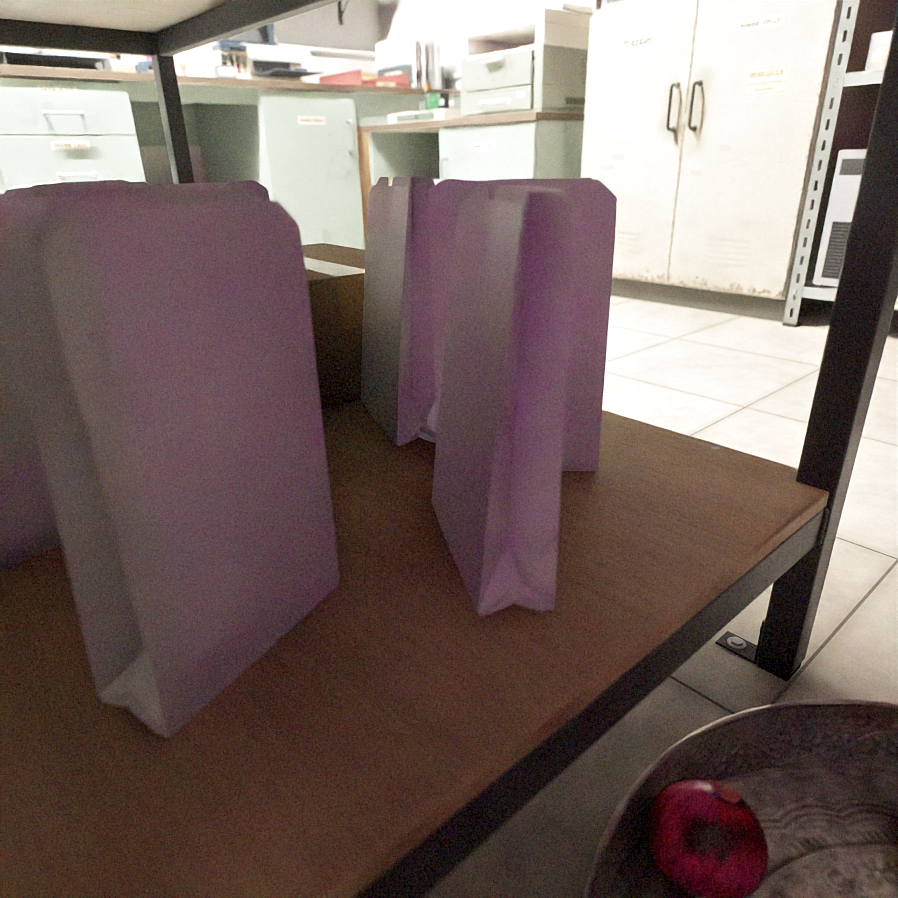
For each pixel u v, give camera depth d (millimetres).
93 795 312
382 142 2966
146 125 2925
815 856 489
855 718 542
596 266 540
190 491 325
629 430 706
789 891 467
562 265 346
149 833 293
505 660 389
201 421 324
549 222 346
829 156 1877
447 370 492
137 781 318
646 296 2344
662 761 487
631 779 561
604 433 700
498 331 387
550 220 345
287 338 369
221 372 330
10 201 464
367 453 667
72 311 256
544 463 396
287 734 342
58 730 348
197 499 330
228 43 2616
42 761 330
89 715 357
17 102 2109
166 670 331
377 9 3506
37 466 497
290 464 390
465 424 447
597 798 545
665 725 613
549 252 351
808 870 480
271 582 394
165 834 293
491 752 329
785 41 1758
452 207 530
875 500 993
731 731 528
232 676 377
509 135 2325
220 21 1105
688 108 1998
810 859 487
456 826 318
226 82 2495
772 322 2026
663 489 581
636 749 589
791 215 1870
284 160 2742
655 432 700
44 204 635
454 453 473
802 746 555
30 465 493
